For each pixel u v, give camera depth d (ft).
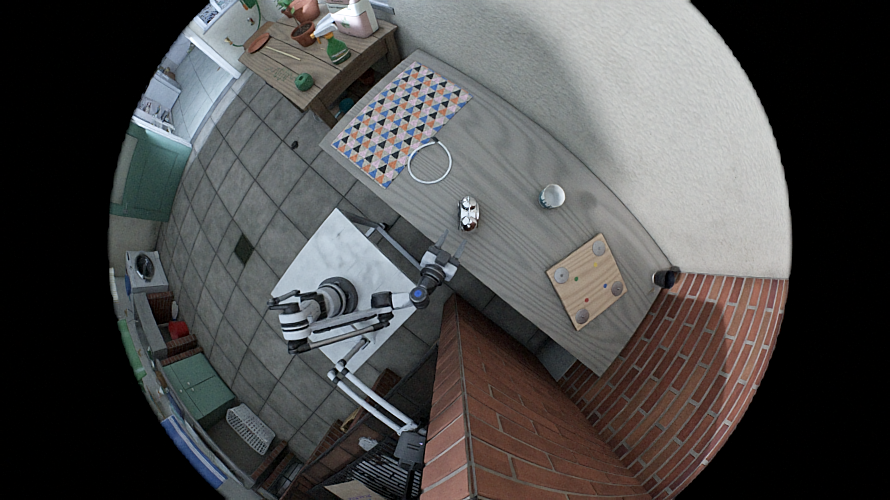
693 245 2.365
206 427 3.596
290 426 5.565
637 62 1.282
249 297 5.675
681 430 1.227
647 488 0.874
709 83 0.770
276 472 4.109
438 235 3.133
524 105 3.032
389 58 3.543
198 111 5.875
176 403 2.572
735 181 1.138
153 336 3.207
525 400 2.058
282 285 3.145
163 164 4.433
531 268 3.118
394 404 3.015
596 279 3.038
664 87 1.258
